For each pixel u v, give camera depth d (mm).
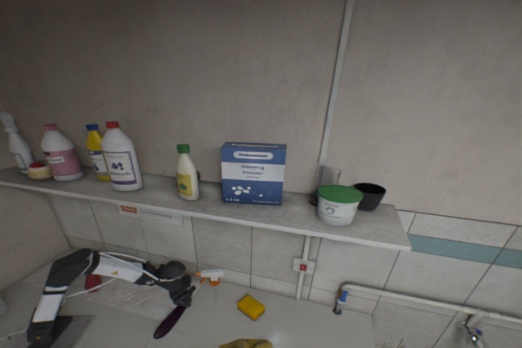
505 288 823
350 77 658
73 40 812
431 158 701
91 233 1284
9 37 868
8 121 882
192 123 843
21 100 991
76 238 1342
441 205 757
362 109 687
